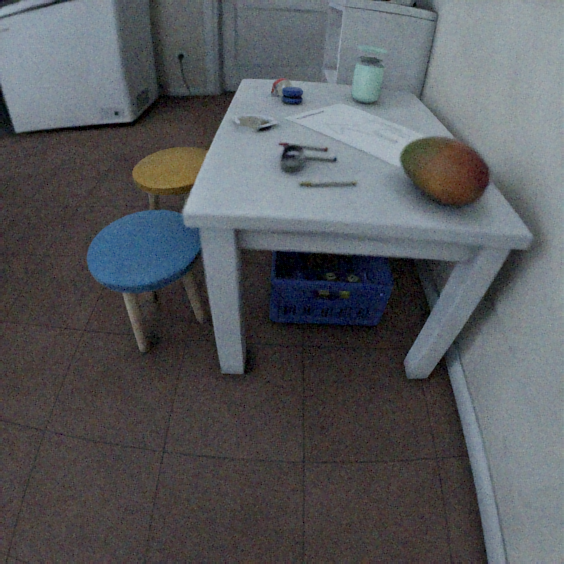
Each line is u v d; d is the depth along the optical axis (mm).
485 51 659
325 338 923
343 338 925
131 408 757
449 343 725
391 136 711
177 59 2141
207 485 649
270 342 908
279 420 760
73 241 1164
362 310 906
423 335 763
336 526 599
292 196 518
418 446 717
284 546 570
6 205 1334
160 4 1863
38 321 910
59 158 1644
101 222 1244
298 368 857
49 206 1322
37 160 1641
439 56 906
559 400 454
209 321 947
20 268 1058
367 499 637
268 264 1113
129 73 1708
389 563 542
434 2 885
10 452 640
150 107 2170
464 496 629
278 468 683
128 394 781
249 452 705
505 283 643
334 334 933
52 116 1811
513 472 534
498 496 560
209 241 542
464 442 718
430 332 727
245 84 955
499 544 506
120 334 900
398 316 983
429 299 1011
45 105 1755
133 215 803
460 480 655
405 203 522
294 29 2071
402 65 1007
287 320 933
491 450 620
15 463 624
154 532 571
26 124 1833
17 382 768
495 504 557
